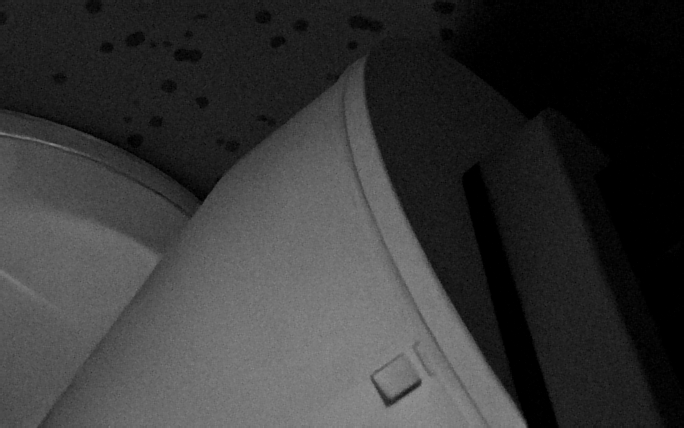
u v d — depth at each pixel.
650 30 0.157
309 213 0.100
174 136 0.156
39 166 0.149
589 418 0.086
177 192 0.158
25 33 0.146
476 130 0.118
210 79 0.152
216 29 0.149
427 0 0.151
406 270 0.094
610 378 0.086
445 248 0.097
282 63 0.153
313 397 0.095
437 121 0.112
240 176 0.109
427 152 0.106
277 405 0.096
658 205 0.099
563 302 0.093
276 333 0.097
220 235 0.105
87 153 0.152
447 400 0.092
